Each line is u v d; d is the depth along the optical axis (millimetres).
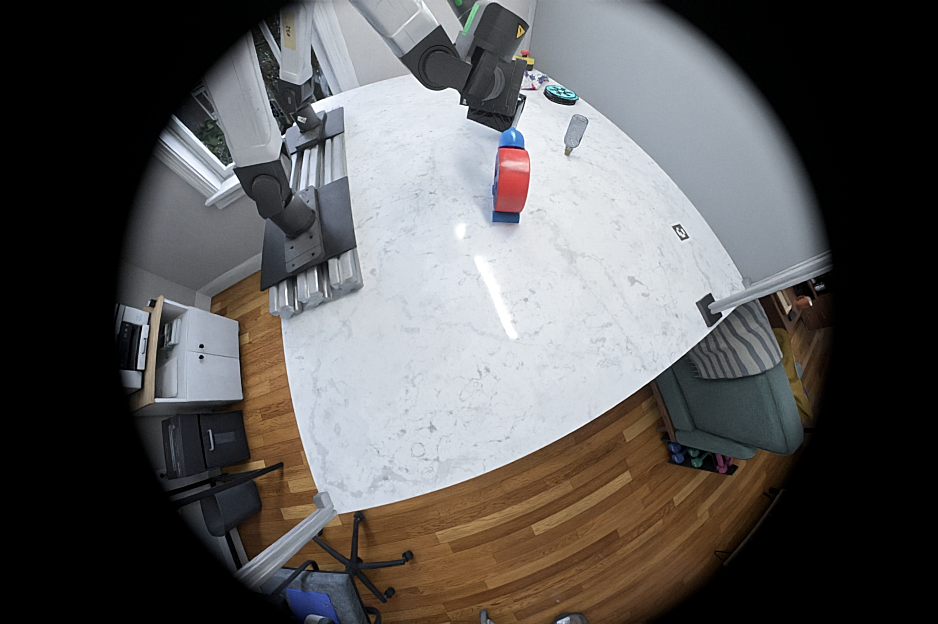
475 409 281
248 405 1017
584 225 382
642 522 857
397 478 247
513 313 324
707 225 413
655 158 475
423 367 297
